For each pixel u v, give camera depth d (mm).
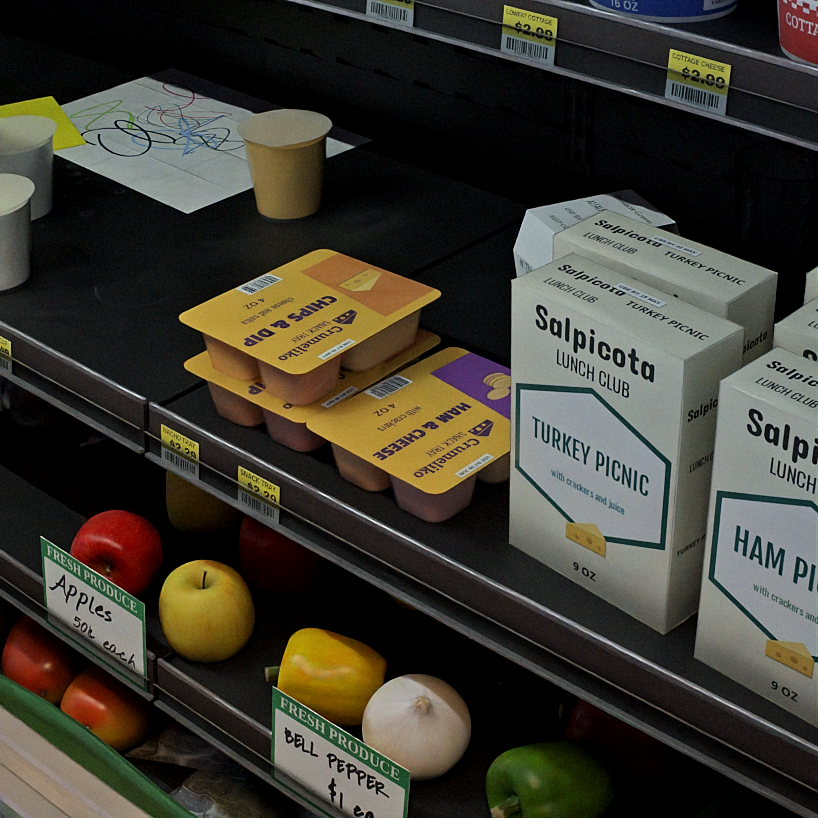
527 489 1051
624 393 948
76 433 1615
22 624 1606
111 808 539
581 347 961
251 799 1441
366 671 1249
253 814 1428
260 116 1518
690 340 919
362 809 1208
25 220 1394
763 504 892
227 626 1323
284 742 1250
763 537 901
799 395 866
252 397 1173
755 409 870
